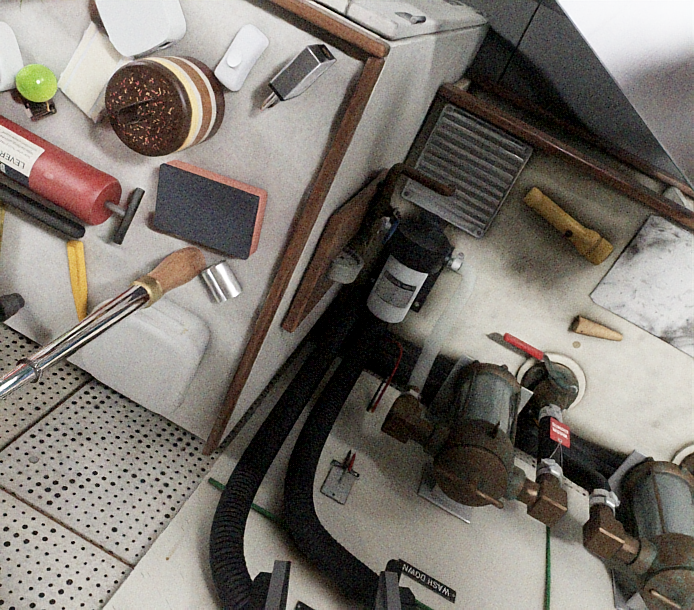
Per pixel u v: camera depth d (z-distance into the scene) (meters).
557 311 1.172
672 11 0.533
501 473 0.881
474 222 1.139
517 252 1.151
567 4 0.552
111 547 0.715
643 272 1.100
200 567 0.723
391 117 0.772
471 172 1.117
